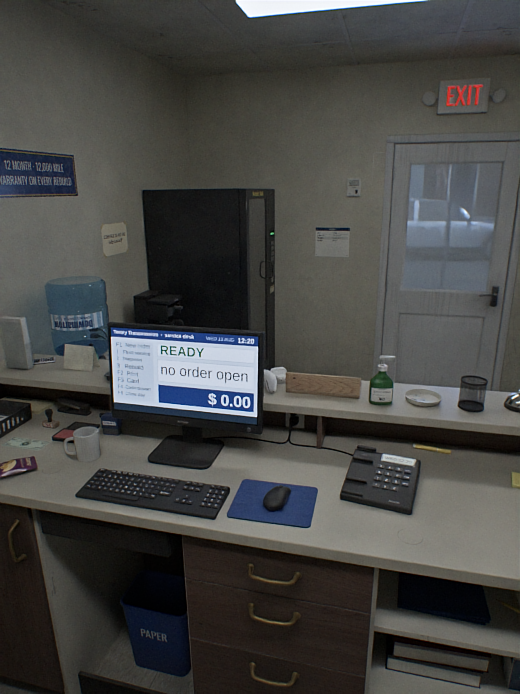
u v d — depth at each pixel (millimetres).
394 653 1468
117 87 2876
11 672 1760
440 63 3311
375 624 1340
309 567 1285
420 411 1611
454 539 1248
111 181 2888
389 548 1220
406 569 1184
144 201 3242
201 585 1400
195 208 3169
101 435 1809
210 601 1409
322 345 4112
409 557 1189
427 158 3517
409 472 1444
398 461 1490
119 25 2569
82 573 1780
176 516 1352
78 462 1628
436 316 3835
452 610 1361
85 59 2567
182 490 1441
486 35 2790
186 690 1833
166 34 2732
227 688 1498
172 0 2244
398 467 1470
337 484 1491
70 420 1931
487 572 1137
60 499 1431
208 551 1356
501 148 3381
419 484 1485
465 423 1535
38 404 2048
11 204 2145
